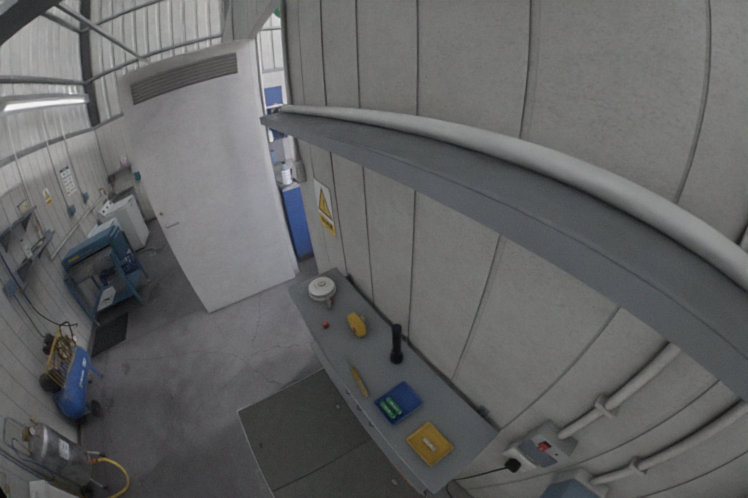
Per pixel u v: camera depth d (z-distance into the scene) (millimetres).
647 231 129
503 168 216
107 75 1935
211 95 1310
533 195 169
